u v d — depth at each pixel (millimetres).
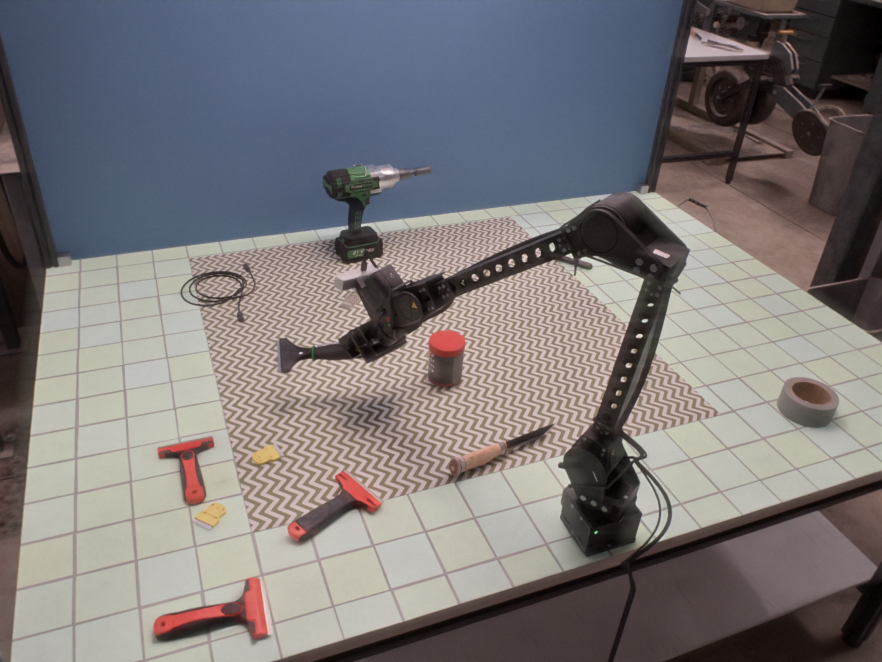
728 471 1375
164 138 1846
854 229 2617
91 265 1907
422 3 1900
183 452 1330
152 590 1102
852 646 1941
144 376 1532
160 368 1557
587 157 2350
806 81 6454
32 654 1005
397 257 2017
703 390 1581
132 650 1019
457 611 1119
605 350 1689
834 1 6055
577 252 1000
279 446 1375
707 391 1579
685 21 2179
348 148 2040
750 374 1638
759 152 5114
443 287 1209
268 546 1182
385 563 1165
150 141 1837
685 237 2211
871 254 2655
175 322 1704
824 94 6500
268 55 1830
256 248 2025
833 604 2055
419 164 2146
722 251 2144
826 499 1411
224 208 2001
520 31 2039
